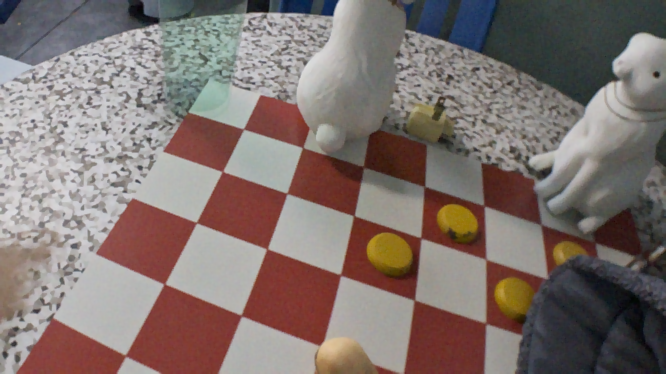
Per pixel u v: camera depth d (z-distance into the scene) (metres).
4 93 0.399
